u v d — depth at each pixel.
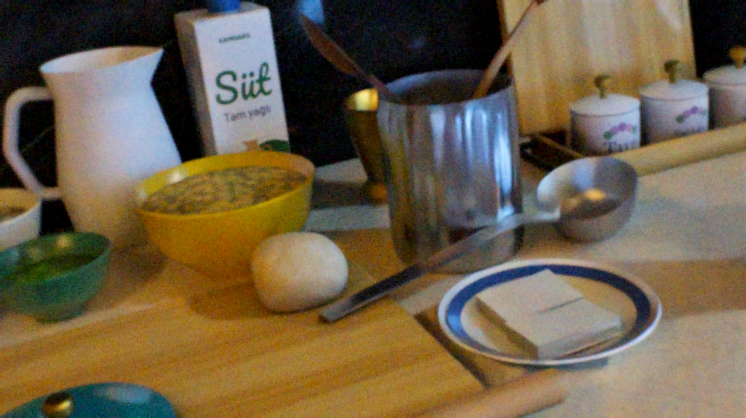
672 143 0.904
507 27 1.027
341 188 0.970
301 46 1.000
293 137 1.026
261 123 0.922
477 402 0.509
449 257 0.703
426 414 0.502
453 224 0.732
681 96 0.923
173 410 0.560
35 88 0.858
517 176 0.754
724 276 0.697
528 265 0.706
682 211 0.817
